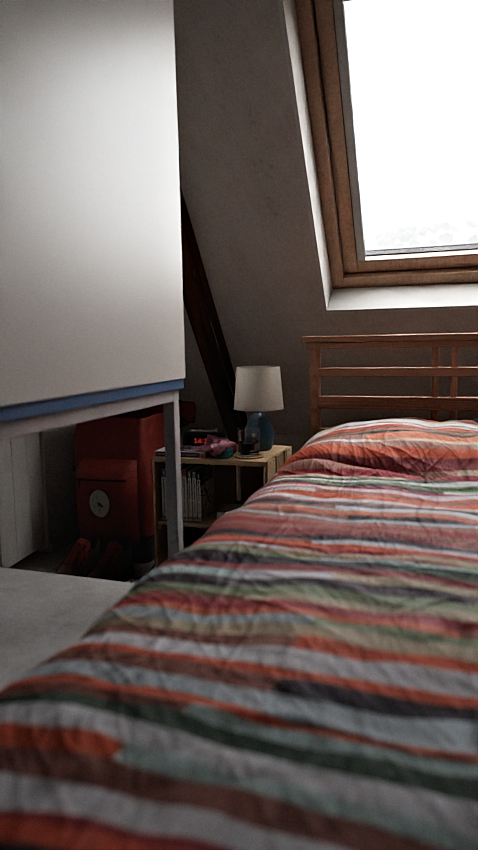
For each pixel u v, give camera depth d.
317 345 2.297
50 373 1.171
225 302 2.772
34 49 1.114
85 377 1.275
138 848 0.500
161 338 1.574
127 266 1.415
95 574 2.325
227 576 1.046
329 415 3.103
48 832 0.514
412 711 0.675
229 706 0.676
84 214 1.259
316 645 0.802
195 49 2.087
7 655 1.432
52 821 0.526
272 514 1.413
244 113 2.190
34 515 2.663
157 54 1.524
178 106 2.228
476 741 0.612
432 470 1.748
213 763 0.595
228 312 2.806
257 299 2.720
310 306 2.680
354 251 2.659
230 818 0.528
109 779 0.578
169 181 1.595
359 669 0.754
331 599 0.938
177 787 0.568
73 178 1.223
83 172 1.253
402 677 0.735
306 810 0.533
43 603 1.705
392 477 1.719
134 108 1.430
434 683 0.725
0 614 1.645
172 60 1.596
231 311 2.798
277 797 0.548
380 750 0.610
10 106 1.060
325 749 0.613
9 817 0.535
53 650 1.448
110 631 0.875
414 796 0.546
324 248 2.598
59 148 1.182
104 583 1.833
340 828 0.513
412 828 0.511
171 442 1.701
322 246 2.560
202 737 0.632
